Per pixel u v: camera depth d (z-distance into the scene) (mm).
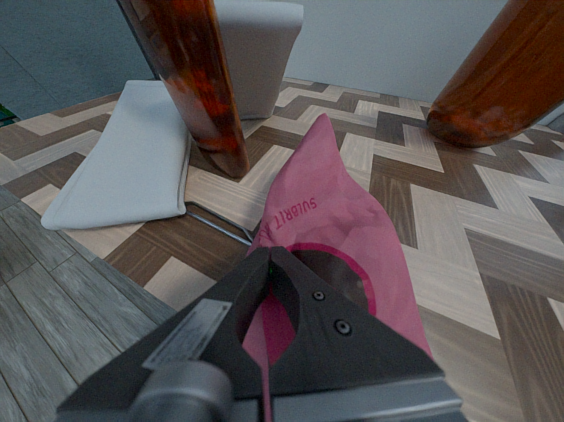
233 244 152
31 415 489
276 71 197
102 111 328
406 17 356
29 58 397
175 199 146
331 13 400
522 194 214
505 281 138
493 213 190
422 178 227
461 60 369
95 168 146
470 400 92
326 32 430
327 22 415
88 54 489
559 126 356
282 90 458
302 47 476
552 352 107
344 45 435
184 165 191
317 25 427
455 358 105
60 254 830
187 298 122
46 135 262
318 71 505
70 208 132
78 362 578
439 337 112
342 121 339
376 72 450
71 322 653
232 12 132
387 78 449
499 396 93
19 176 198
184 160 195
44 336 618
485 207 195
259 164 232
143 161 160
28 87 411
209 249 148
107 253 141
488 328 116
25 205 1020
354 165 240
